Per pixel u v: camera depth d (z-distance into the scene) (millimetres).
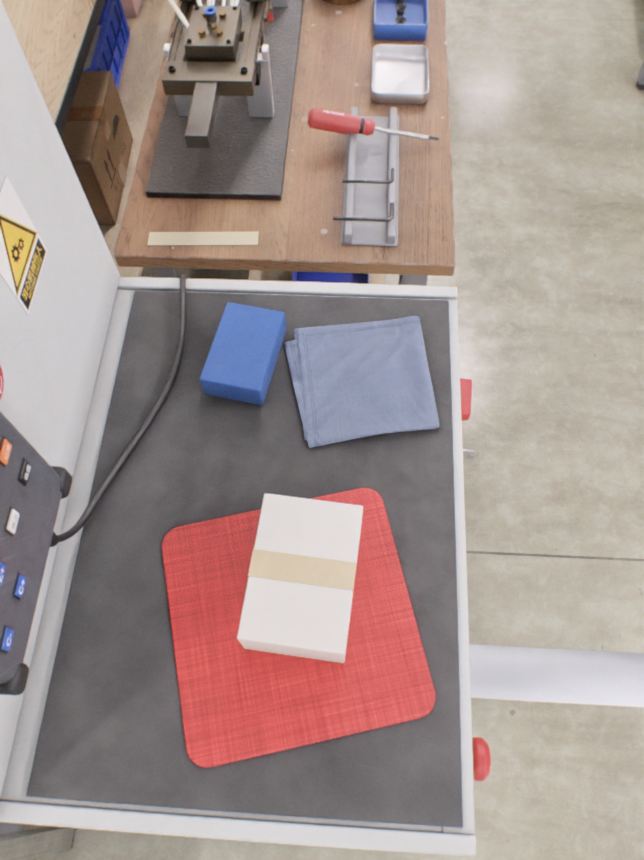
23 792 580
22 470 508
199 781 577
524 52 2369
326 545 610
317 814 564
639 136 2176
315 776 576
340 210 1011
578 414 1747
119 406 738
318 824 565
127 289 813
